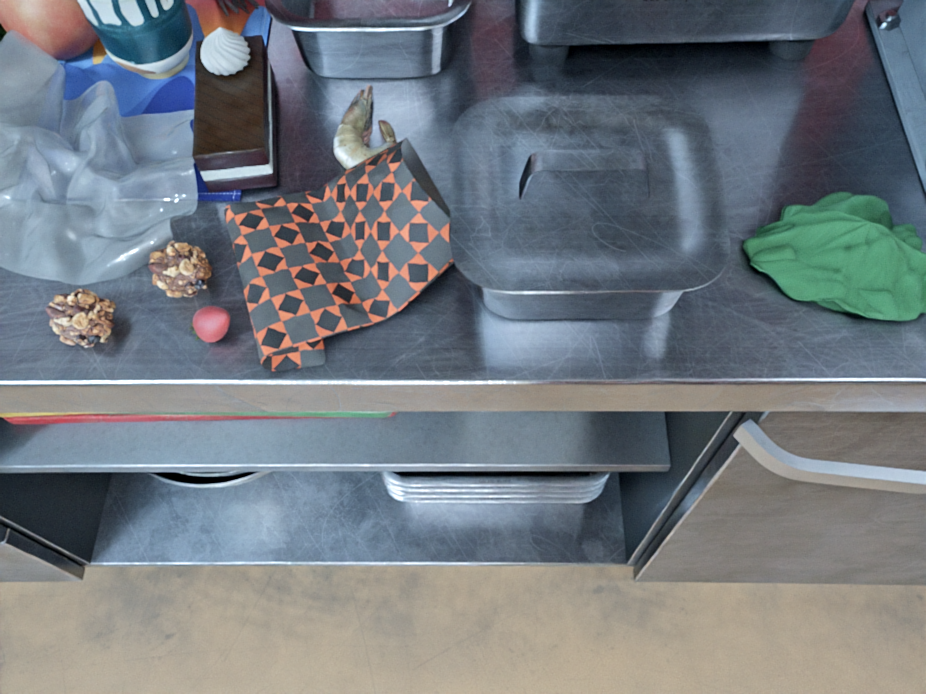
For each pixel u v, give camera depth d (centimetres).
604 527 118.2
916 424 63.4
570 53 67.5
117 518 120.6
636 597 129.4
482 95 65.4
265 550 117.7
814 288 54.6
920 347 53.5
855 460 70.7
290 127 64.2
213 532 119.2
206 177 59.2
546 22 62.0
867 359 53.2
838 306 55.1
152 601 130.9
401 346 54.4
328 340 54.8
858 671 123.7
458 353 54.1
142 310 56.3
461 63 67.2
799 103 64.1
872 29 67.5
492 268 49.4
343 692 123.7
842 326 54.4
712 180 52.3
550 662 125.0
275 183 60.7
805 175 60.7
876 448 68.1
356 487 122.0
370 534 118.5
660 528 98.7
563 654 125.6
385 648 126.6
